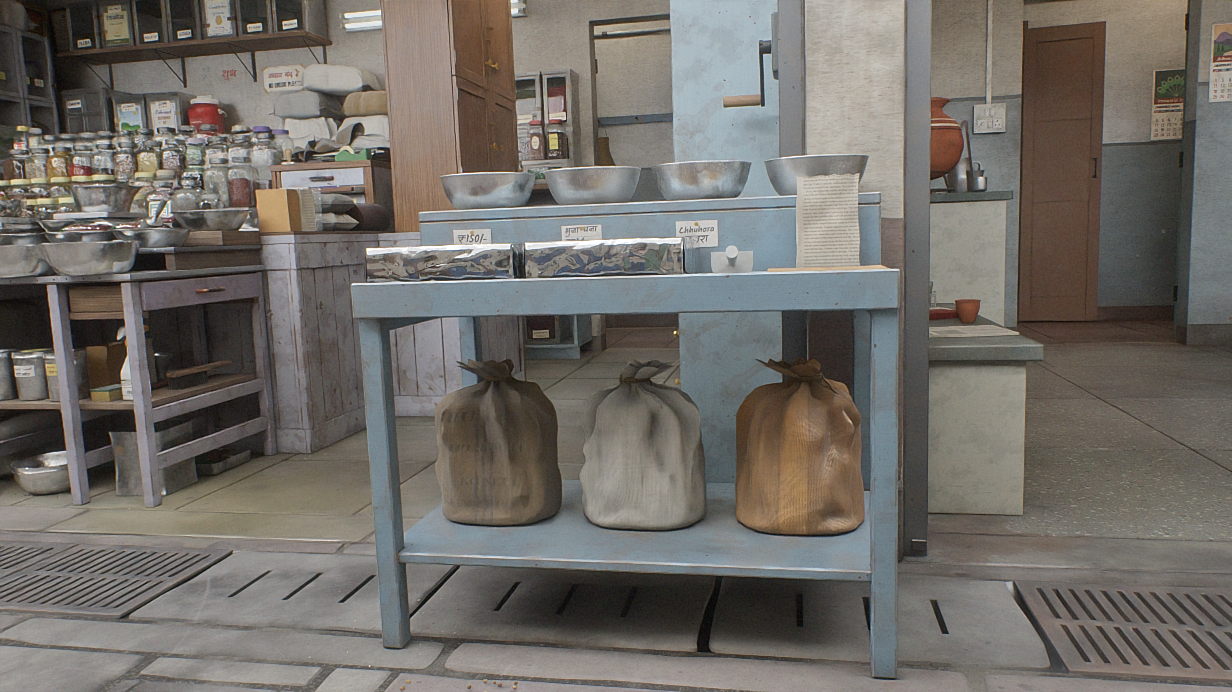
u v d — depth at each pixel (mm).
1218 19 4715
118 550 2186
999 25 4925
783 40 1869
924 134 1839
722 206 1658
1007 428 2175
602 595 1808
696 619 1679
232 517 2423
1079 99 6044
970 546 2003
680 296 1396
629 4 5303
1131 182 6143
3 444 2825
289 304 3066
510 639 1637
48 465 2853
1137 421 3162
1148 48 6015
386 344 1549
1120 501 2281
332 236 3281
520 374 4280
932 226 3356
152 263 2841
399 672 1525
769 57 2323
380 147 3975
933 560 1928
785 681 1439
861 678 1439
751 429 1606
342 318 3362
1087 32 5973
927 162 1845
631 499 1642
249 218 3456
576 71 5417
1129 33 6026
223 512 2480
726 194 1715
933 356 2148
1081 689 1380
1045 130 6131
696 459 1673
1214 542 1974
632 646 1587
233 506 2525
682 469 1635
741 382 2450
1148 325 5914
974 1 4934
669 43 6629
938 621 1705
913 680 1426
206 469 2870
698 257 1627
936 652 1518
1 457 2879
